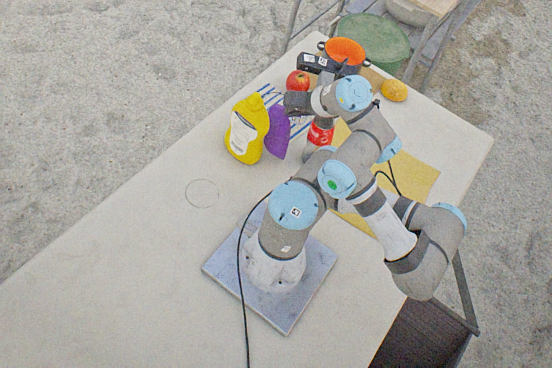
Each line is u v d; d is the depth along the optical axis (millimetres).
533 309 2088
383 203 1002
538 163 2648
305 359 1089
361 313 1178
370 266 1261
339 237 1300
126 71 2563
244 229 1200
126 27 2778
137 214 1243
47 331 1036
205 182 1338
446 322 1410
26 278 1097
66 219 1988
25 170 2097
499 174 2548
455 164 1536
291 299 1158
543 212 2436
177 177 1333
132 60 2621
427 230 1053
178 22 2882
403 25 2854
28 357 1000
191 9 2980
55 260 1134
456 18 2515
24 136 2205
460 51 3174
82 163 2167
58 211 2004
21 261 1852
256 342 1094
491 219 2354
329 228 1312
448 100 2850
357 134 1048
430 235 1042
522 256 2250
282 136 1372
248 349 1077
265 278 1144
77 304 1081
